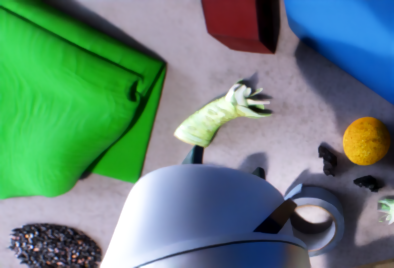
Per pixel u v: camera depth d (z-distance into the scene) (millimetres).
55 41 181
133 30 214
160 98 240
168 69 232
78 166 221
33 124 212
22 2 171
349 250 381
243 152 280
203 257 62
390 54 191
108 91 207
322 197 291
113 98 212
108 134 221
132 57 209
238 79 249
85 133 211
